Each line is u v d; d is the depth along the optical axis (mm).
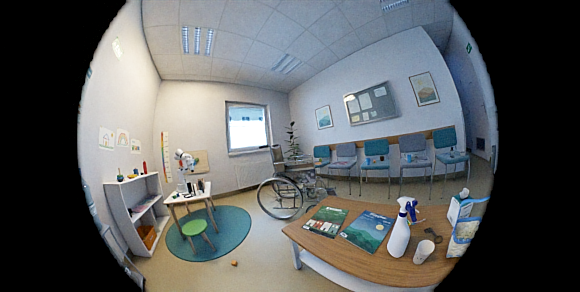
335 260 255
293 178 1234
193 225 603
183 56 1073
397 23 656
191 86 1722
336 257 269
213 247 582
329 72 2214
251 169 2323
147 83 792
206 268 355
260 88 2867
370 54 1414
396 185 1188
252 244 748
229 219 1153
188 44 947
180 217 955
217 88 2114
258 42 1363
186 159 984
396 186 1163
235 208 1469
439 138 641
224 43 1196
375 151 1499
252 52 1558
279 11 863
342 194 1536
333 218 541
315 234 445
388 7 475
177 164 1428
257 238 839
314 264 398
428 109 817
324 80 2354
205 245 611
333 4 726
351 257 244
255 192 2162
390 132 1388
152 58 694
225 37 1093
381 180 1500
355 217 492
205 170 1770
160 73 1085
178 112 1540
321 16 946
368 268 160
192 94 1741
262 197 1893
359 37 1240
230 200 1770
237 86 2440
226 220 1122
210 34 965
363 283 166
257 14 862
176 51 904
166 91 1349
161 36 503
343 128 2118
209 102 1984
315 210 680
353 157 1969
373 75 1481
